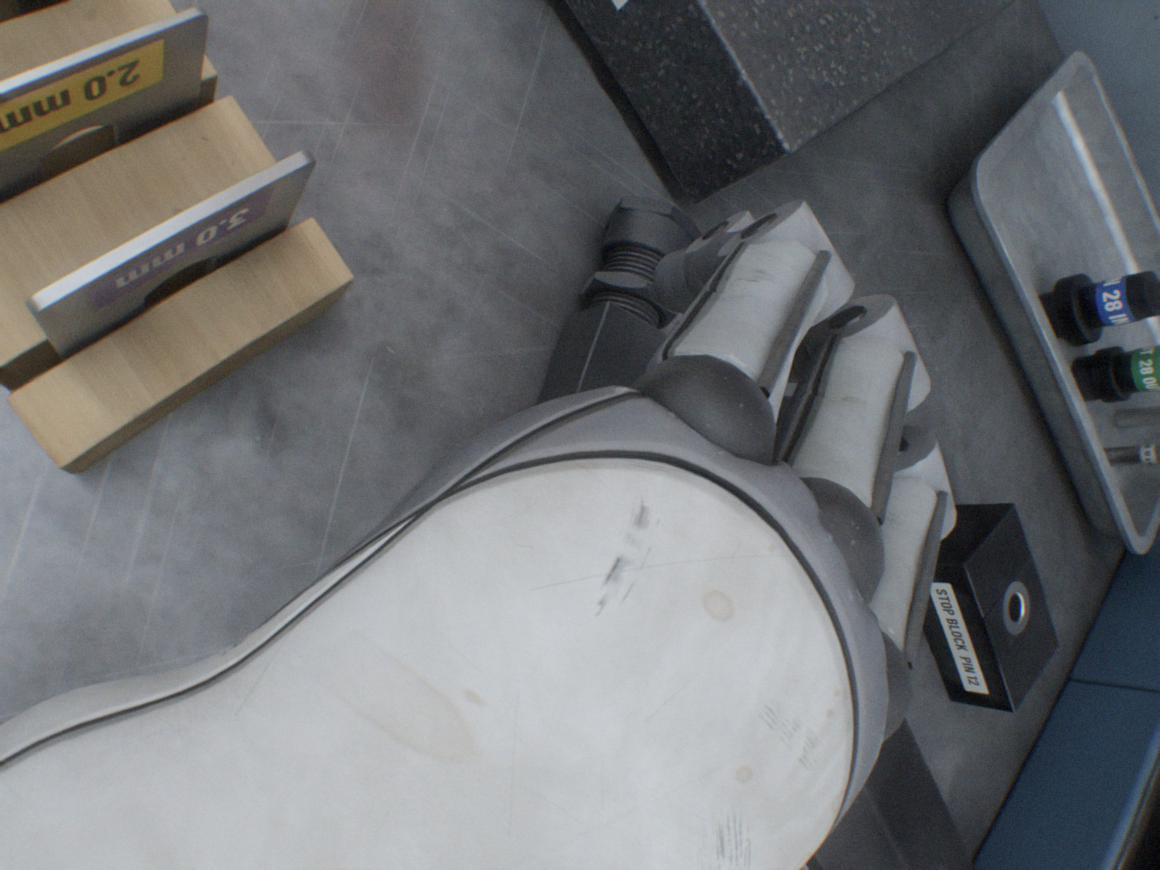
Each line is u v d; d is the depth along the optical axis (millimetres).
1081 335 379
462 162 233
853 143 335
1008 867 321
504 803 60
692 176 259
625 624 65
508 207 240
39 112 125
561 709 63
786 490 77
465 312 229
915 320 344
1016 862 320
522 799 61
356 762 58
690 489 71
